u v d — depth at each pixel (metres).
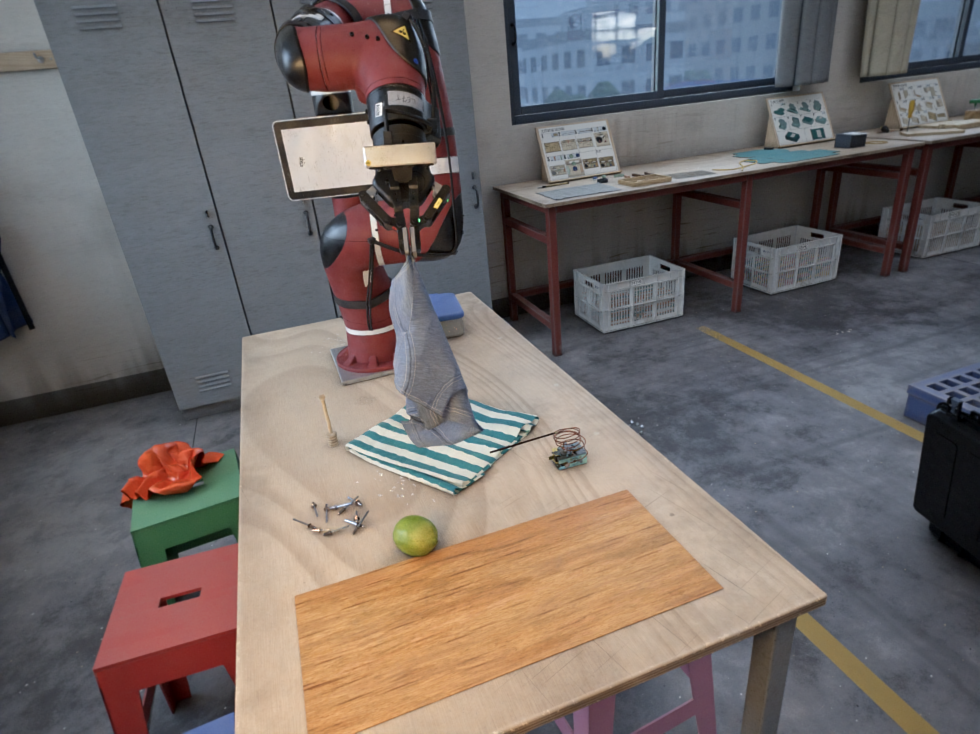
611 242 3.851
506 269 3.607
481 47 3.146
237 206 2.619
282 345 1.671
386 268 2.948
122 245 2.524
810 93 3.858
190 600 1.236
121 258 2.940
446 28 2.641
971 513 1.573
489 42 3.150
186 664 1.154
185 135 2.455
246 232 2.670
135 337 3.094
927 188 4.633
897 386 2.622
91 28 2.226
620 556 0.839
